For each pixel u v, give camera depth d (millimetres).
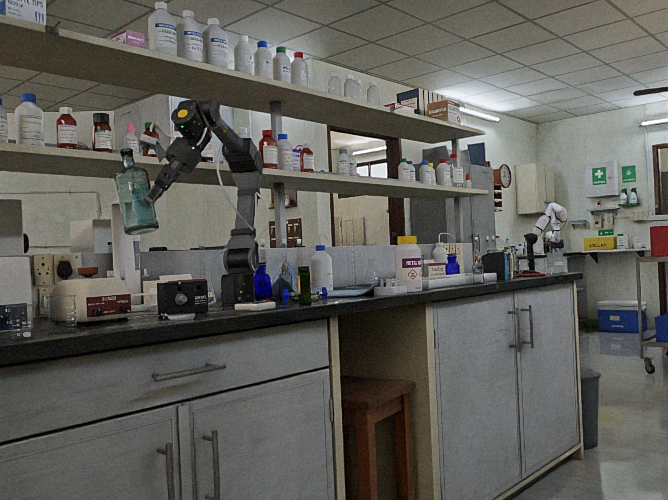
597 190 7248
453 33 4463
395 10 3998
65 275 1564
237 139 1653
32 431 1071
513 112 7149
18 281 1239
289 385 1519
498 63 5235
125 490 1193
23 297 1245
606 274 7327
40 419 1081
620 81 5979
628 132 7123
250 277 1677
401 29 4342
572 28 4465
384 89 5567
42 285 1546
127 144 1709
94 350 1125
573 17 4251
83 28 4067
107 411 1172
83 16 3872
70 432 1119
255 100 2252
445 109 2897
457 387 2081
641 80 5975
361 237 9725
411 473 1930
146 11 3840
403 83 5724
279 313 1458
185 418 1293
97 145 1651
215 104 1503
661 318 4600
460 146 6495
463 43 4691
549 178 7467
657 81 6031
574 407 2798
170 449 1219
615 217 7222
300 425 1541
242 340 1417
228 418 1380
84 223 1928
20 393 1059
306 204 4949
